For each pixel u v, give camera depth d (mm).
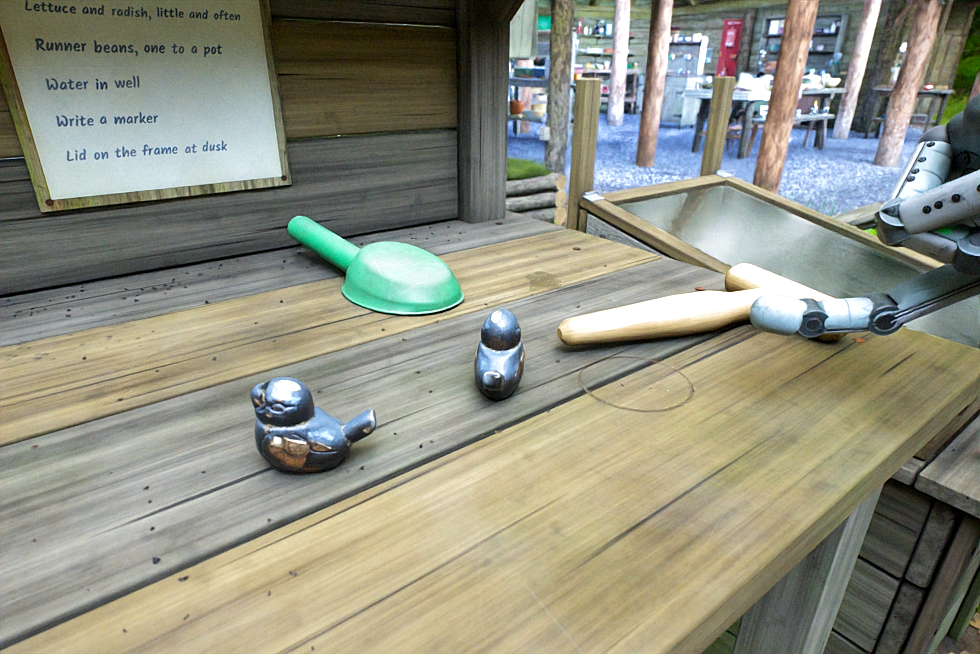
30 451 318
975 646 1185
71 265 538
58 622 227
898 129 6553
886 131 6631
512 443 329
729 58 11621
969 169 290
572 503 285
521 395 377
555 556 254
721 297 453
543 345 443
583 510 281
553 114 5696
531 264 618
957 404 392
